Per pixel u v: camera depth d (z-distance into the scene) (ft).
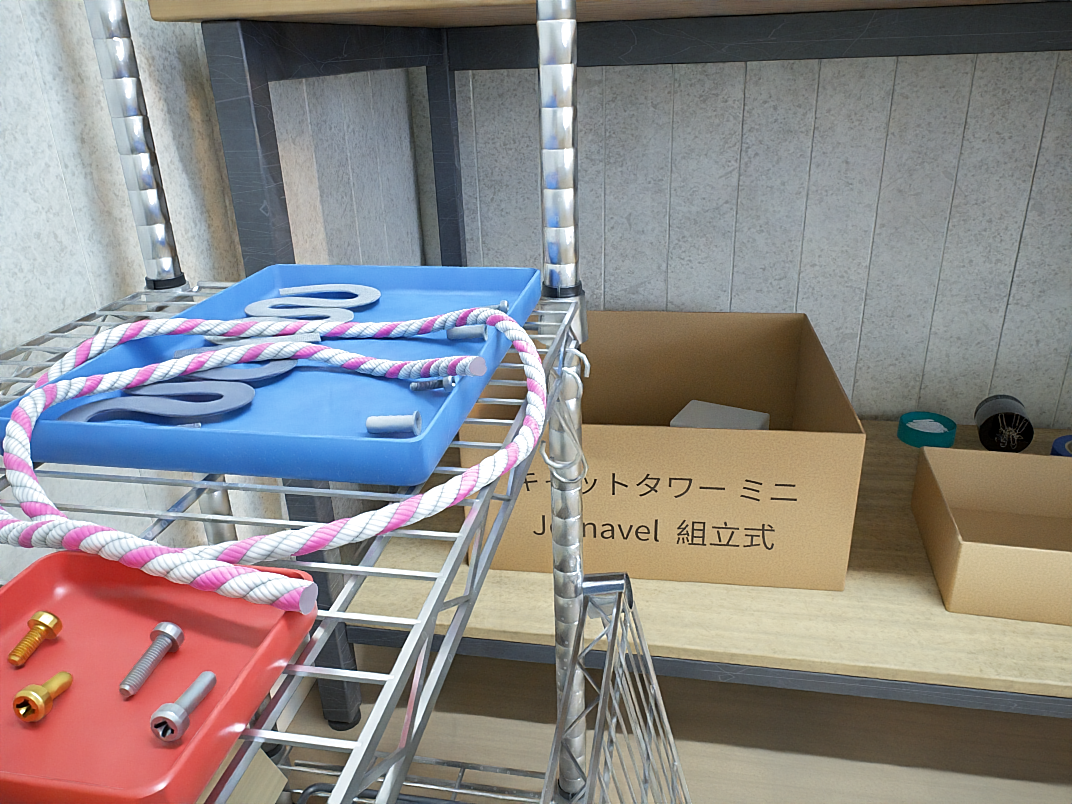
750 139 4.118
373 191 3.899
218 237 2.643
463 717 3.259
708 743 3.097
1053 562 2.772
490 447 1.196
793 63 3.947
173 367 1.385
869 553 3.289
